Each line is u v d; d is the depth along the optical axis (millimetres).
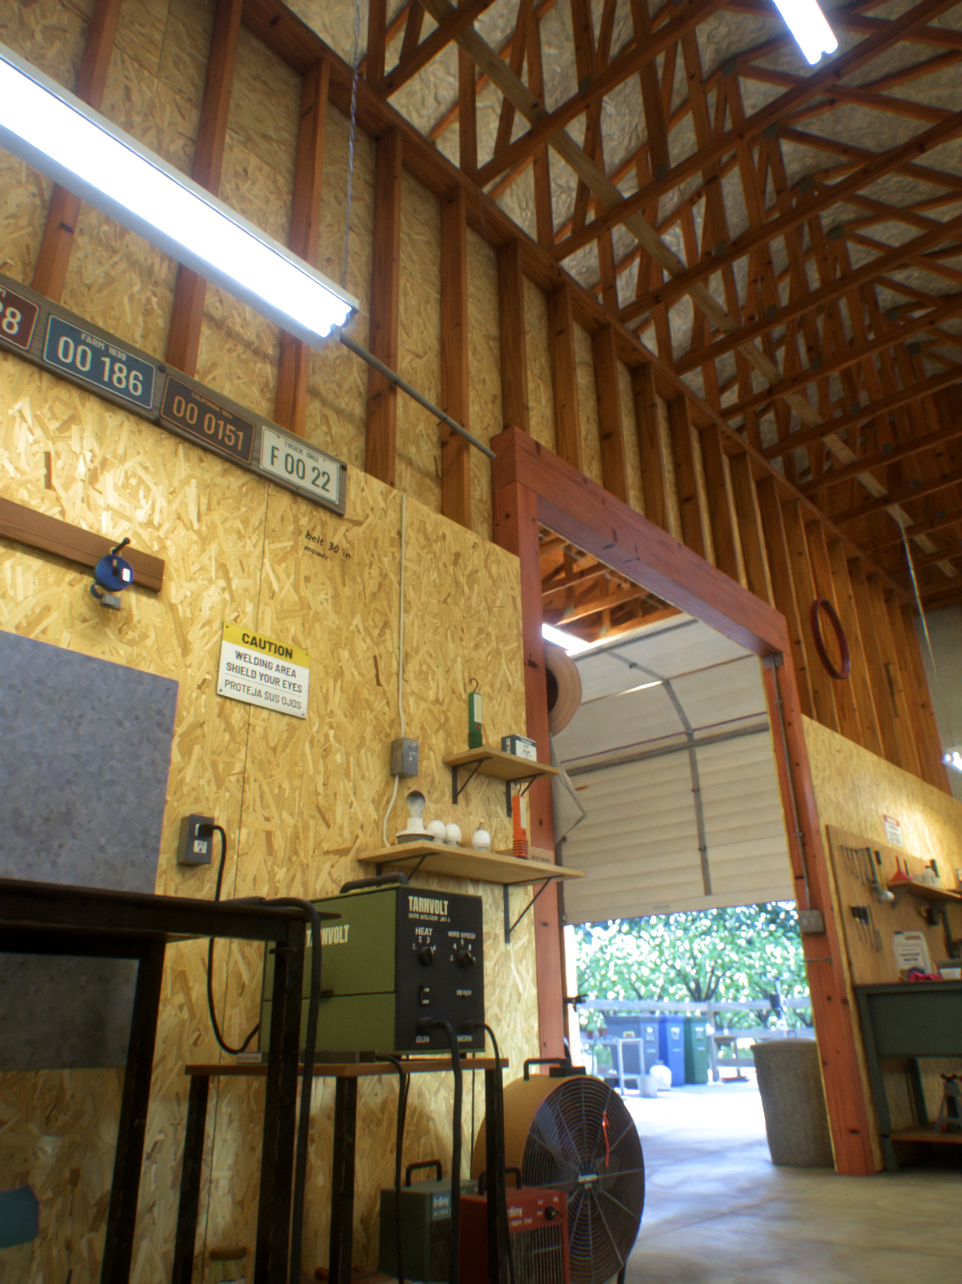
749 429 6634
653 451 5176
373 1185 2406
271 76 3619
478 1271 2014
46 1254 1801
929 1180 4417
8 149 1879
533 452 4068
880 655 7332
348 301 2356
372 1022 1929
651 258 5205
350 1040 1956
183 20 3317
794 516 6775
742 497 6155
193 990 2180
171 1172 2025
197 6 3397
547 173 5042
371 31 4158
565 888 10360
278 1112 1586
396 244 3723
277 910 1636
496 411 4201
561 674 3637
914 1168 4814
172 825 2256
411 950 1961
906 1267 2798
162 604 2408
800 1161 4949
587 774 10608
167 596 2427
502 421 4215
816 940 5065
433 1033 1904
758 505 6522
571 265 6967
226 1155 2129
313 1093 2347
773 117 4060
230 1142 2145
